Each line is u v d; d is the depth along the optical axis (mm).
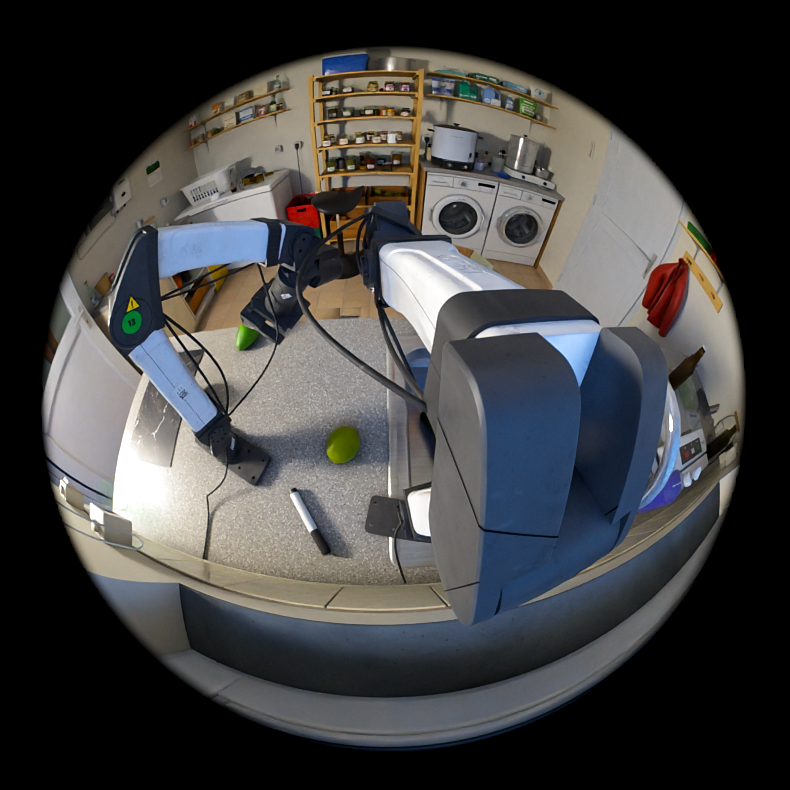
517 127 1359
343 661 190
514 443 55
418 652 199
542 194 1616
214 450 403
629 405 68
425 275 139
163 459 477
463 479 69
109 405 1008
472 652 195
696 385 643
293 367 605
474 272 127
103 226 608
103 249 744
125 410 1175
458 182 1646
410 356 646
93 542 132
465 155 1409
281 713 79
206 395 359
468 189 1698
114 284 160
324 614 241
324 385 584
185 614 185
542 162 1644
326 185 2047
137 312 176
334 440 462
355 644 203
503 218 1886
